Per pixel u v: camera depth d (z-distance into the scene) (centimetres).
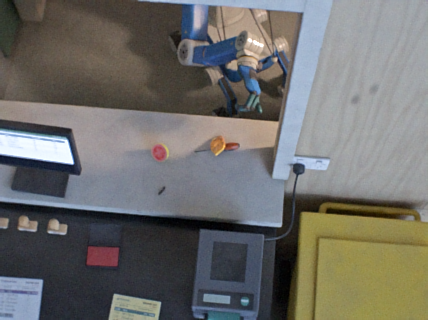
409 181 206.6
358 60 145.2
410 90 154.7
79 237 214.0
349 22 132.4
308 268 212.3
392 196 220.1
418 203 224.0
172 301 206.0
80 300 206.2
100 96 336.9
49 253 212.0
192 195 210.6
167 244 212.9
